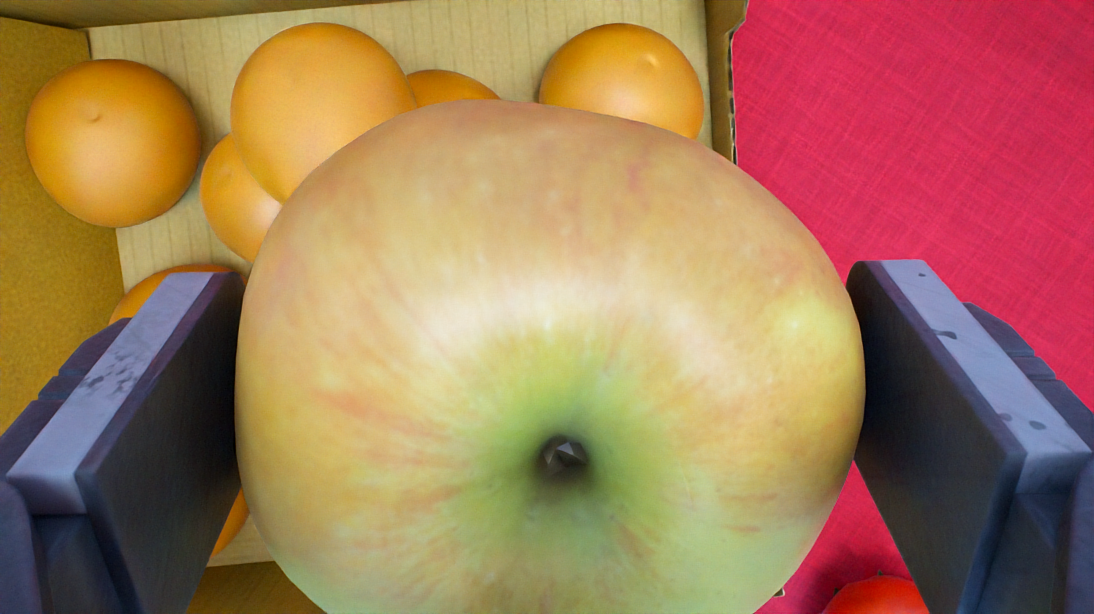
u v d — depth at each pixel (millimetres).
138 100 255
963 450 74
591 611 84
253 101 214
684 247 77
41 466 67
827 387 80
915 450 84
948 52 306
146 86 259
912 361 84
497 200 76
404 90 227
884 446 91
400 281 74
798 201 312
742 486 79
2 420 257
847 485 328
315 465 77
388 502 77
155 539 76
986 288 318
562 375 78
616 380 78
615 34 256
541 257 75
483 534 82
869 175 311
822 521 88
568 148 81
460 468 78
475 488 80
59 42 281
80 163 250
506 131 82
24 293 266
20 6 258
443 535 80
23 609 53
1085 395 325
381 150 81
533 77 299
